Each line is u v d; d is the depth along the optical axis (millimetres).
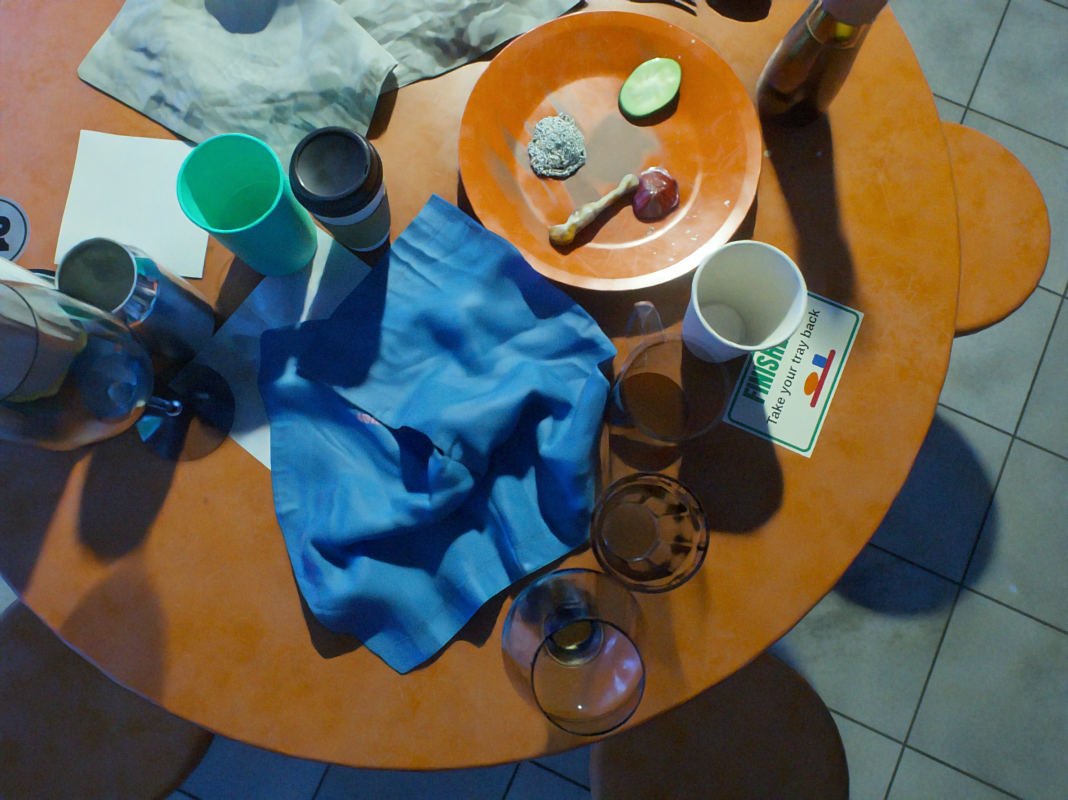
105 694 822
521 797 1217
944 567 1277
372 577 521
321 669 533
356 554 526
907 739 1230
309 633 537
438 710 528
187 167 496
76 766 807
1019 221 908
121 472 557
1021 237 905
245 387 567
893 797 1215
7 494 555
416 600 531
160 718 815
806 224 589
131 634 537
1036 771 1221
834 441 560
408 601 528
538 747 524
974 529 1287
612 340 573
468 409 512
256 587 543
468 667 533
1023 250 902
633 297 579
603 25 594
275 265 555
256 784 1221
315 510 545
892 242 586
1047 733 1231
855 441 560
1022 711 1237
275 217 497
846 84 609
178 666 534
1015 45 1442
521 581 543
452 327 554
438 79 611
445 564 535
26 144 602
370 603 519
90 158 595
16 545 548
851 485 554
